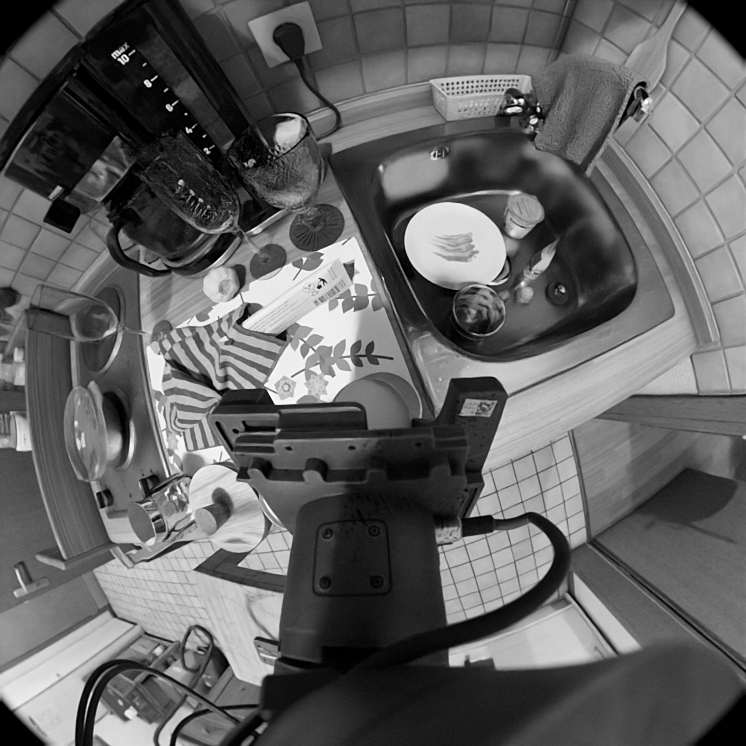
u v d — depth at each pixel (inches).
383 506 3.23
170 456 13.38
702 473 29.38
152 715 21.68
